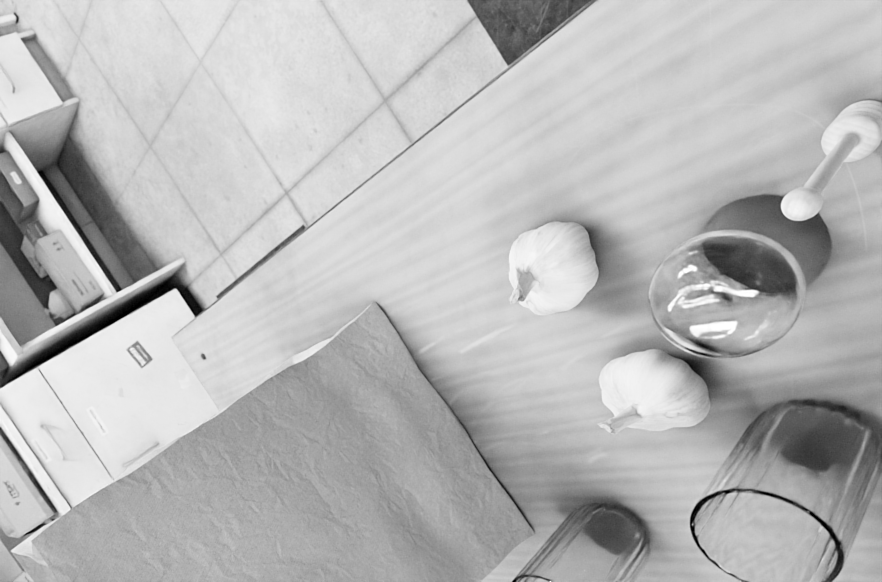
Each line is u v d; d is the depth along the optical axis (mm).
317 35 1511
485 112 411
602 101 357
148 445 2304
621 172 370
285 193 1881
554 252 388
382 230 528
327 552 494
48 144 2607
